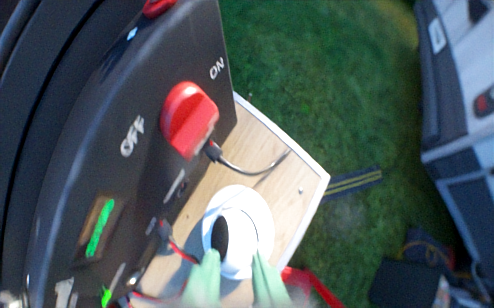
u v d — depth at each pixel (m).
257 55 1.156
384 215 0.800
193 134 0.090
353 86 1.023
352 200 0.860
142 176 0.093
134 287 0.164
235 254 0.117
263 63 1.154
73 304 0.062
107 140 0.057
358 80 1.048
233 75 1.153
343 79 1.055
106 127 0.053
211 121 0.095
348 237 0.815
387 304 0.503
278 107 1.053
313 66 1.109
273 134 0.232
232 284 0.193
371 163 0.892
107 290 0.104
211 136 0.159
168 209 0.154
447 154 0.323
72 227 0.051
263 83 1.091
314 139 0.978
